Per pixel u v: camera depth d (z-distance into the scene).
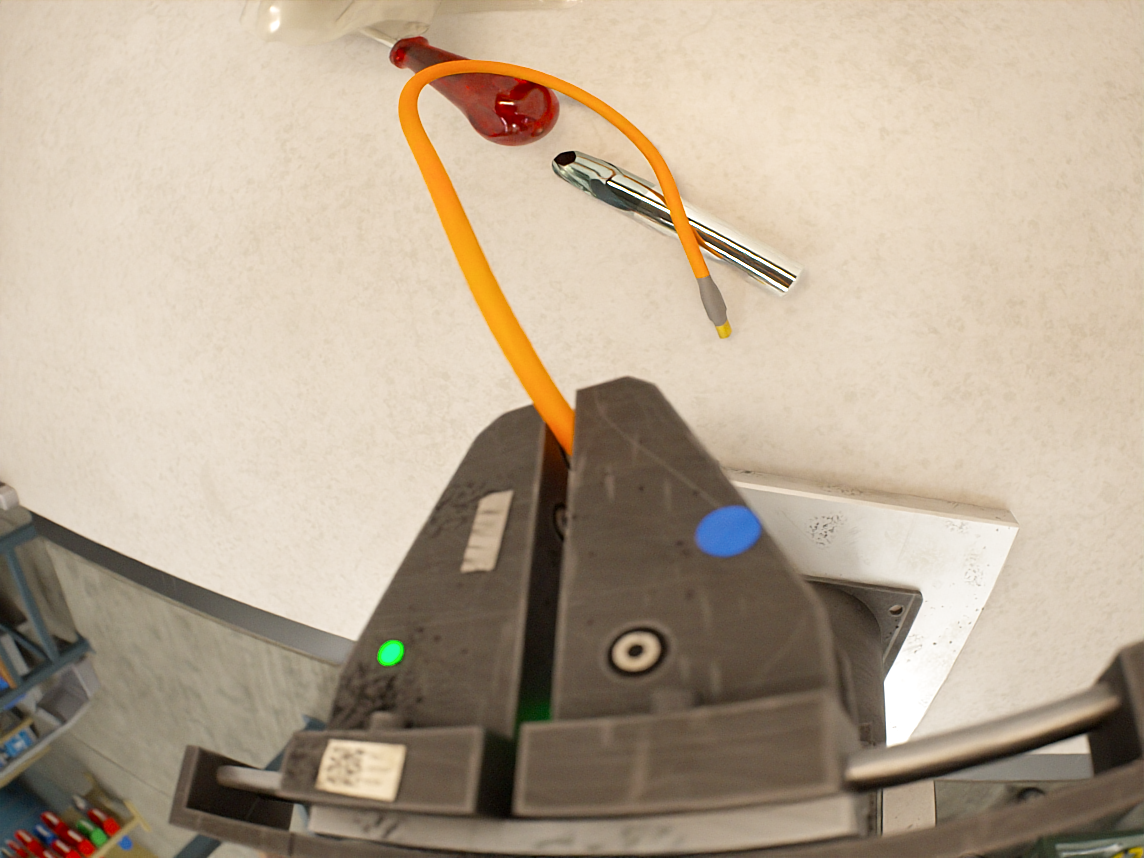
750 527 0.087
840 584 0.251
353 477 0.328
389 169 0.267
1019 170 0.194
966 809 1.219
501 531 0.108
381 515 0.331
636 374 0.268
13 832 3.891
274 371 0.321
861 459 0.253
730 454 0.268
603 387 0.123
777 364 0.250
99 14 0.278
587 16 0.220
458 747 0.074
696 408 0.266
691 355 0.259
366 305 0.292
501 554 0.105
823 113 0.211
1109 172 0.179
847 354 0.241
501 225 0.262
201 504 0.374
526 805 0.064
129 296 0.337
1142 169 0.172
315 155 0.274
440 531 0.115
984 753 0.055
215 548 0.384
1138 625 0.231
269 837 0.079
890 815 0.129
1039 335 0.213
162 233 0.315
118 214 0.321
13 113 0.326
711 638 0.078
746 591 0.081
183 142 0.291
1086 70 0.165
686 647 0.079
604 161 0.234
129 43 0.280
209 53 0.269
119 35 0.279
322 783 0.077
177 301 0.326
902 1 0.182
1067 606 0.242
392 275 0.284
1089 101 0.171
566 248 0.258
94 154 0.313
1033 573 0.243
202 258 0.312
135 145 0.301
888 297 0.228
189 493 0.374
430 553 0.112
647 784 0.061
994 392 0.226
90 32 0.284
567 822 0.068
